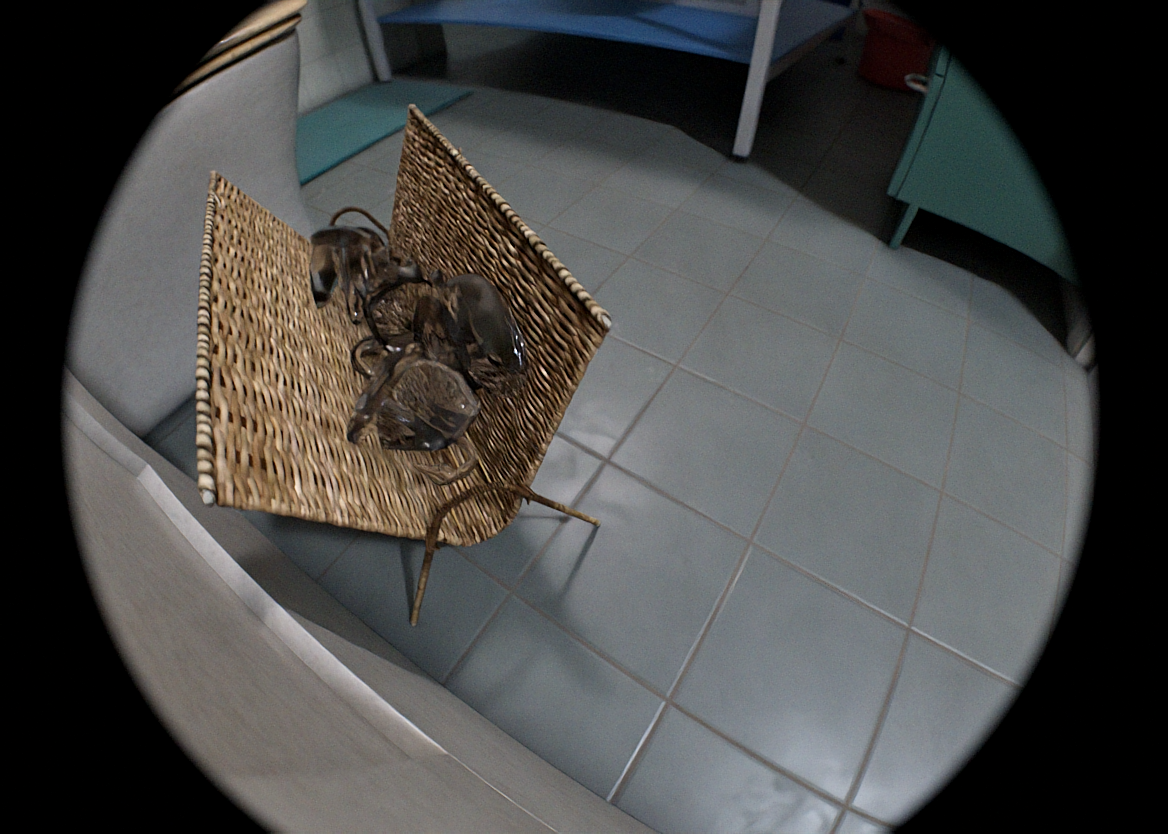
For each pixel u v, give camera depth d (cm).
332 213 98.9
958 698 40.8
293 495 27.6
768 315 74.5
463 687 44.3
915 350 69.4
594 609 48.6
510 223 36.3
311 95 141.6
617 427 62.4
